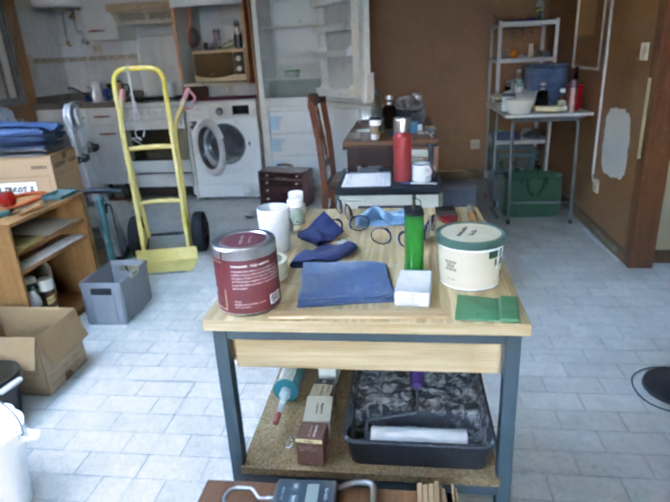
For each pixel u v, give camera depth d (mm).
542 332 2294
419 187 2261
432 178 2394
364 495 866
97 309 2533
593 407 1808
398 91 4865
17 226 2596
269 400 1218
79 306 2669
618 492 1464
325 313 897
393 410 1121
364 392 1170
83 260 2780
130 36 4856
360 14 3670
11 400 1835
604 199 3262
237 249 871
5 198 2421
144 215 3358
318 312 902
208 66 4518
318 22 4063
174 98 4592
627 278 2770
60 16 5005
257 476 1033
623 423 1725
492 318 857
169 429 1809
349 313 893
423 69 4775
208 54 4477
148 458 1681
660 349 2124
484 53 4669
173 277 3088
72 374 2158
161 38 4930
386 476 988
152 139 5157
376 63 4806
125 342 2392
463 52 4687
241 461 1025
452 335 879
